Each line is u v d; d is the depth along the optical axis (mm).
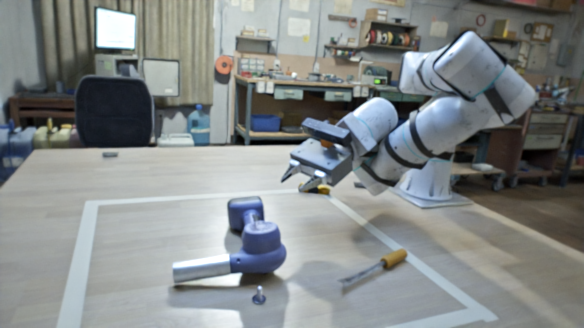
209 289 659
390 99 4850
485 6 5730
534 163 4182
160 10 4105
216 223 911
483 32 5848
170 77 3992
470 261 828
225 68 4480
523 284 755
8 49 3428
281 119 4832
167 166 1308
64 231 815
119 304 603
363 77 5094
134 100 2251
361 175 1035
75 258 718
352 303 653
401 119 5324
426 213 1078
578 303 706
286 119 4804
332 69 5112
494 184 3716
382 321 613
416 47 5479
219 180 1211
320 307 635
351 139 837
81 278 660
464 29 5564
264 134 4357
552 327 633
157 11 4124
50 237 786
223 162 1408
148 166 1292
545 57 6338
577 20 6492
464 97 753
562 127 3864
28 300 595
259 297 635
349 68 5199
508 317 649
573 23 6464
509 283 754
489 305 678
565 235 2854
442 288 719
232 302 630
